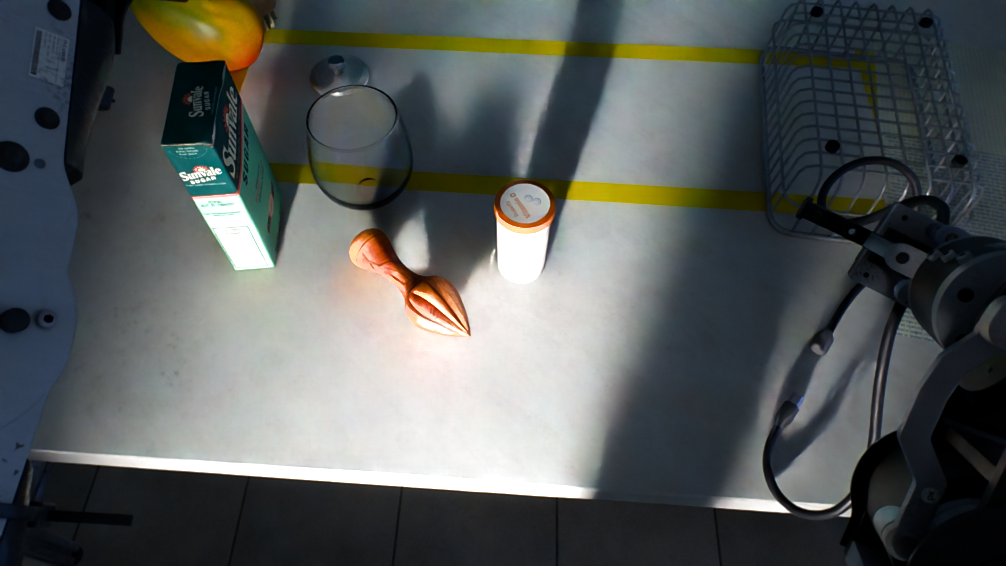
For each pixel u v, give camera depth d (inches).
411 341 24.67
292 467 22.33
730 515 52.10
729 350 24.48
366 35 33.08
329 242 26.88
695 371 24.06
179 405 23.42
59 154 6.83
